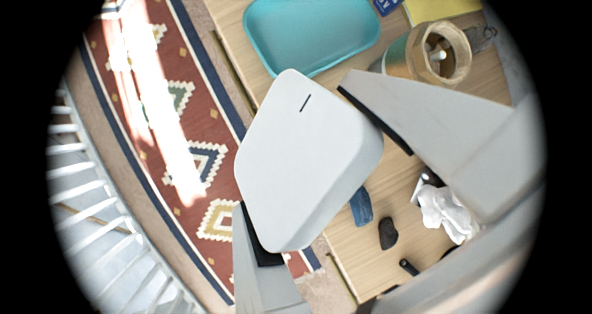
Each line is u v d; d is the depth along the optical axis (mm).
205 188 1054
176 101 964
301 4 223
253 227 87
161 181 1026
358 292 309
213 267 1140
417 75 155
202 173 1039
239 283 76
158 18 876
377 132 61
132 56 897
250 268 74
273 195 79
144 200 1040
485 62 260
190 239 1097
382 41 244
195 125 994
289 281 79
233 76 312
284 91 87
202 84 962
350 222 284
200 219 1081
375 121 57
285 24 227
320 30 231
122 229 1754
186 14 889
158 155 1001
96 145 960
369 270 302
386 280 310
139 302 1577
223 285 1167
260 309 64
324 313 1278
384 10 226
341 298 1265
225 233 1108
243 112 1009
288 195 72
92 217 1481
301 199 67
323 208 65
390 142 268
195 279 1151
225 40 229
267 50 229
